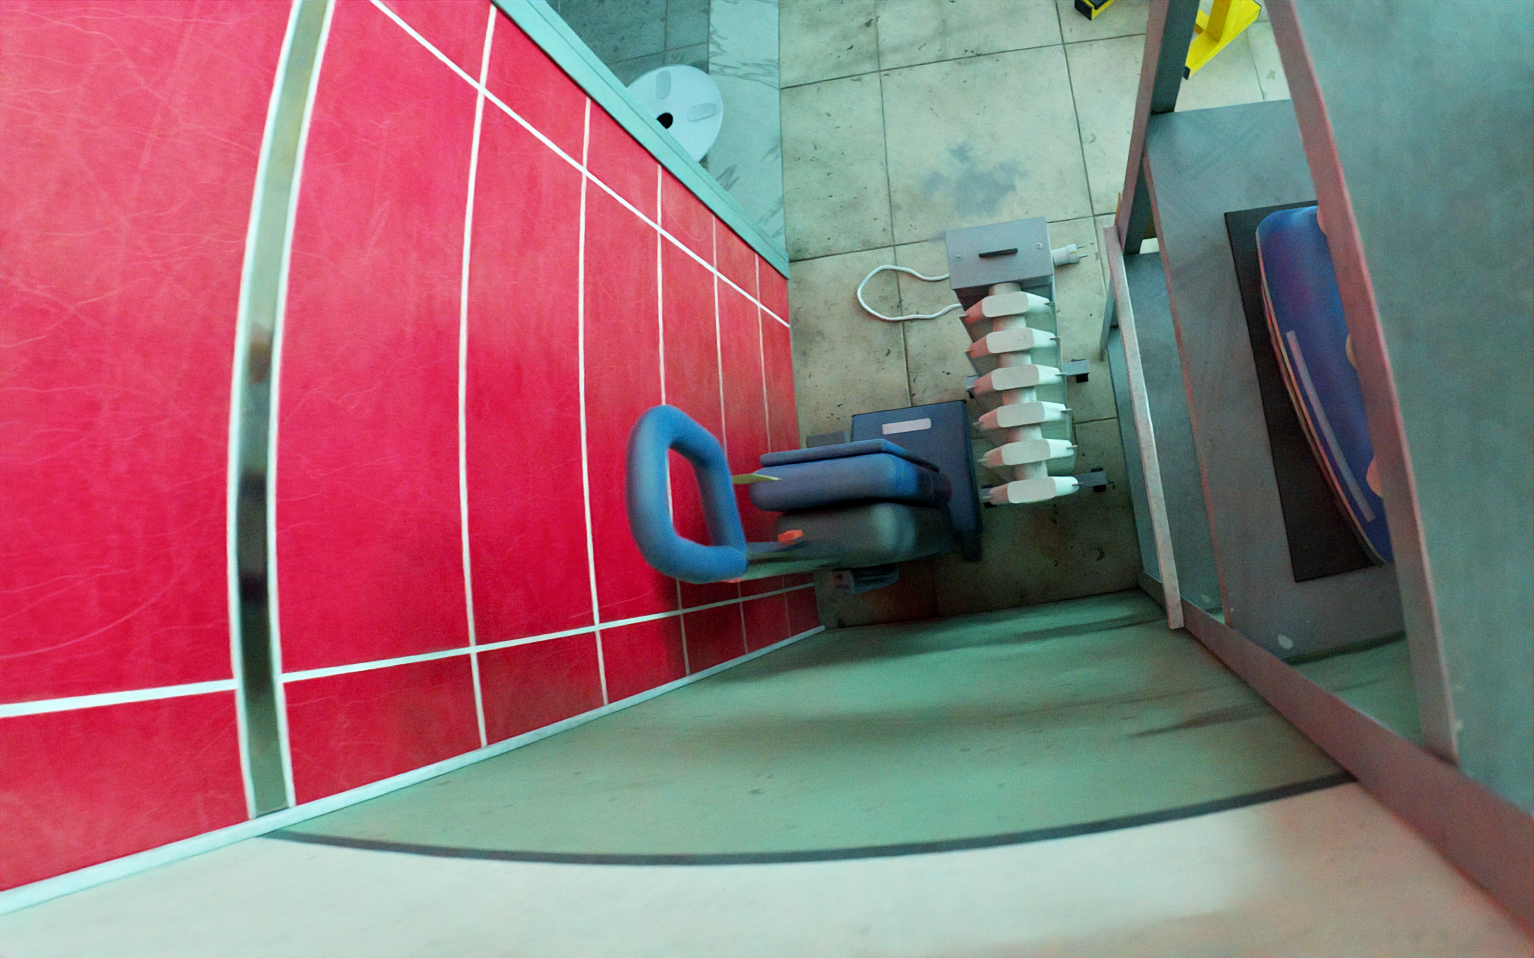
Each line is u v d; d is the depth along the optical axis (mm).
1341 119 289
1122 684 668
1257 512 644
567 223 842
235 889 246
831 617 1518
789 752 551
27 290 253
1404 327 271
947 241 1098
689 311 1160
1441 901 218
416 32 598
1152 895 266
